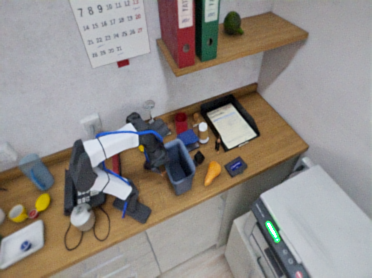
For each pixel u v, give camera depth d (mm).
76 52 900
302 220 870
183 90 1269
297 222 866
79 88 998
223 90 1409
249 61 1350
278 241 861
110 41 925
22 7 743
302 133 1213
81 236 899
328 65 958
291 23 1065
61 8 789
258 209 953
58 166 1149
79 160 622
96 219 949
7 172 1075
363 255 780
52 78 921
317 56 999
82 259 864
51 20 798
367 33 784
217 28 786
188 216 1089
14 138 1010
